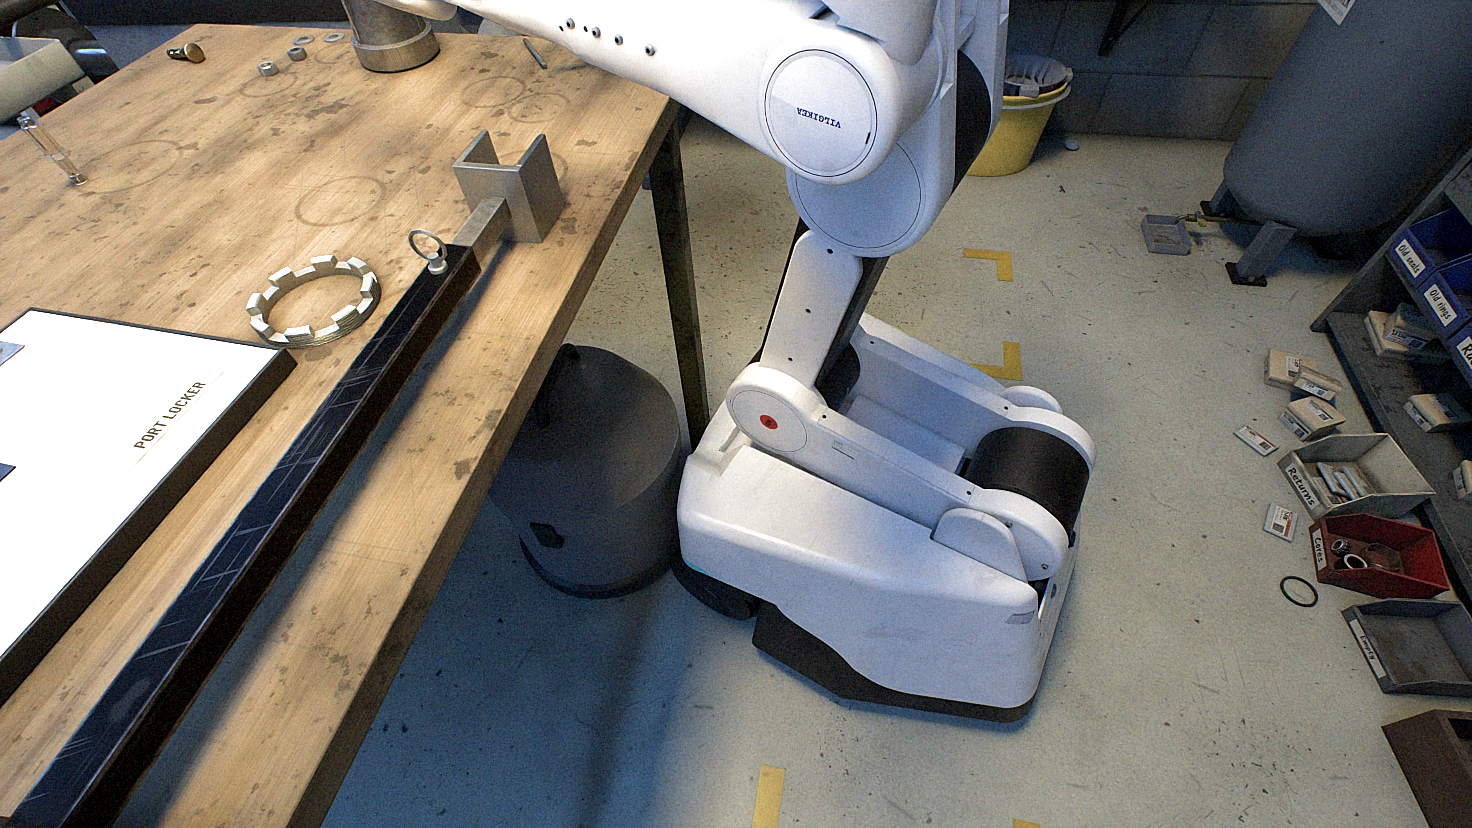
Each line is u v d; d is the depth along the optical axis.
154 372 0.481
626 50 0.413
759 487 0.968
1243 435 1.430
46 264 0.601
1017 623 0.877
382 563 0.395
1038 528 0.814
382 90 0.791
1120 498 1.357
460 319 0.528
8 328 0.519
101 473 0.425
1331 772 1.036
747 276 1.851
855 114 0.355
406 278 0.564
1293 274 1.753
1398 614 1.171
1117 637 1.181
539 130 0.713
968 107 0.601
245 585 0.346
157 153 0.720
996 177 2.098
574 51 0.444
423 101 0.768
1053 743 1.079
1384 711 1.086
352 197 0.647
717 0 0.373
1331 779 1.030
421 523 0.411
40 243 0.622
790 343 0.864
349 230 0.612
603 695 1.159
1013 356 1.614
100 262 0.599
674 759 1.090
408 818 1.055
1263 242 1.654
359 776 1.096
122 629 0.376
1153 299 1.718
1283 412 1.444
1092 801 1.026
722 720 1.125
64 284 0.581
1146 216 1.894
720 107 0.403
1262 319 1.655
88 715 0.300
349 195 0.650
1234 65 1.995
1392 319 1.464
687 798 1.054
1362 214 1.523
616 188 0.636
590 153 0.678
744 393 0.942
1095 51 2.040
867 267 0.721
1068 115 2.202
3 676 0.351
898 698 1.051
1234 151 1.682
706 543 0.962
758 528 0.926
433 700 1.167
